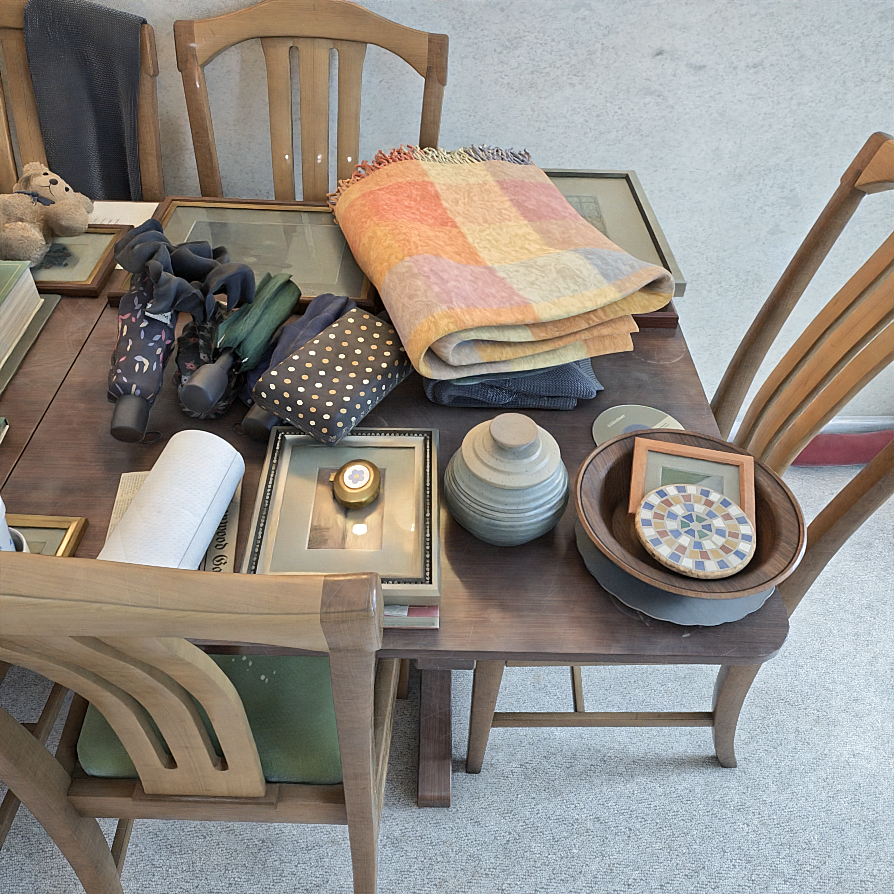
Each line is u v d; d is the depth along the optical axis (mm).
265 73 1412
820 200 1633
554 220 1110
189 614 454
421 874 1297
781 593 1053
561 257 973
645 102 1478
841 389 987
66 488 876
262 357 993
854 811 1396
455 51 1401
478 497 782
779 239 1692
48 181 1204
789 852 1342
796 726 1510
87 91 1340
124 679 683
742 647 756
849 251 1720
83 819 995
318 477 851
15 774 843
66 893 1258
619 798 1399
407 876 1294
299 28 1304
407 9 1351
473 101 1463
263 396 854
